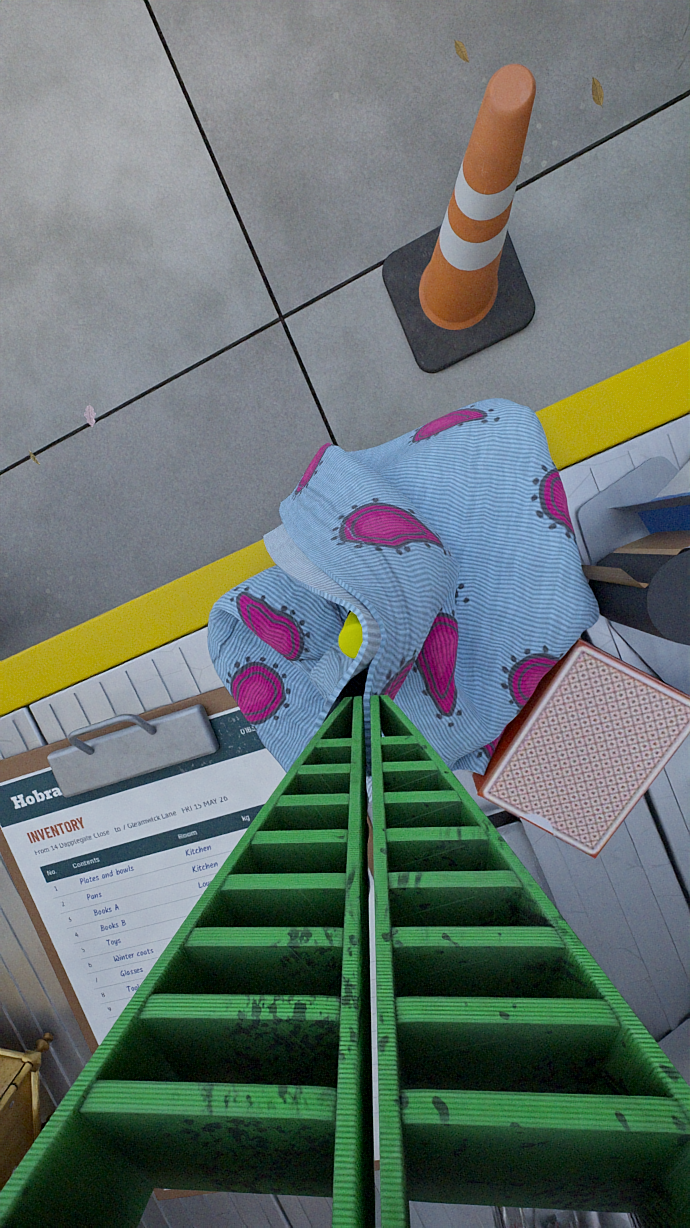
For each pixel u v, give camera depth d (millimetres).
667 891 241
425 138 972
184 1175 58
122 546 1178
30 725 273
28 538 1206
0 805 276
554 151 948
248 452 1107
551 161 951
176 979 62
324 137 995
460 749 209
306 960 63
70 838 274
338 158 997
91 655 260
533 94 555
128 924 277
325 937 62
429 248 980
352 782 89
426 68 955
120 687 262
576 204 957
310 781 94
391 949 60
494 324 986
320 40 971
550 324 993
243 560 242
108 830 270
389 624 133
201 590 247
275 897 71
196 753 248
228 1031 56
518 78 552
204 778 258
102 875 274
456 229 753
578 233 963
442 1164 51
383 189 995
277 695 242
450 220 755
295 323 1054
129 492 1156
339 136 991
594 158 942
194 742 247
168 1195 305
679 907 241
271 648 241
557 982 63
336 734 111
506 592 204
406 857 78
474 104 954
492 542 207
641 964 248
